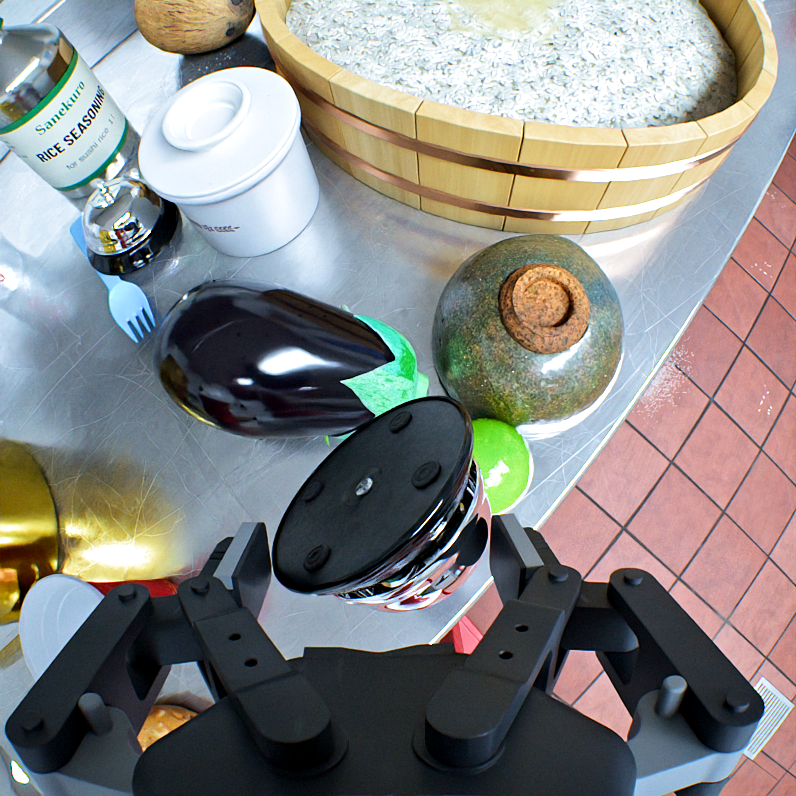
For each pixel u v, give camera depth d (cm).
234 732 7.0
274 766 6.2
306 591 13.9
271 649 8.5
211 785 5.8
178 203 27.3
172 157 26.9
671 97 29.8
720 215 33.7
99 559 31.5
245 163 26.2
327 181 36.2
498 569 15.0
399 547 12.9
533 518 30.3
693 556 108.1
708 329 119.3
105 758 6.4
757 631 101.7
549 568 12.1
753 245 123.3
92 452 33.2
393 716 7.6
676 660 8.0
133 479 32.6
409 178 31.7
